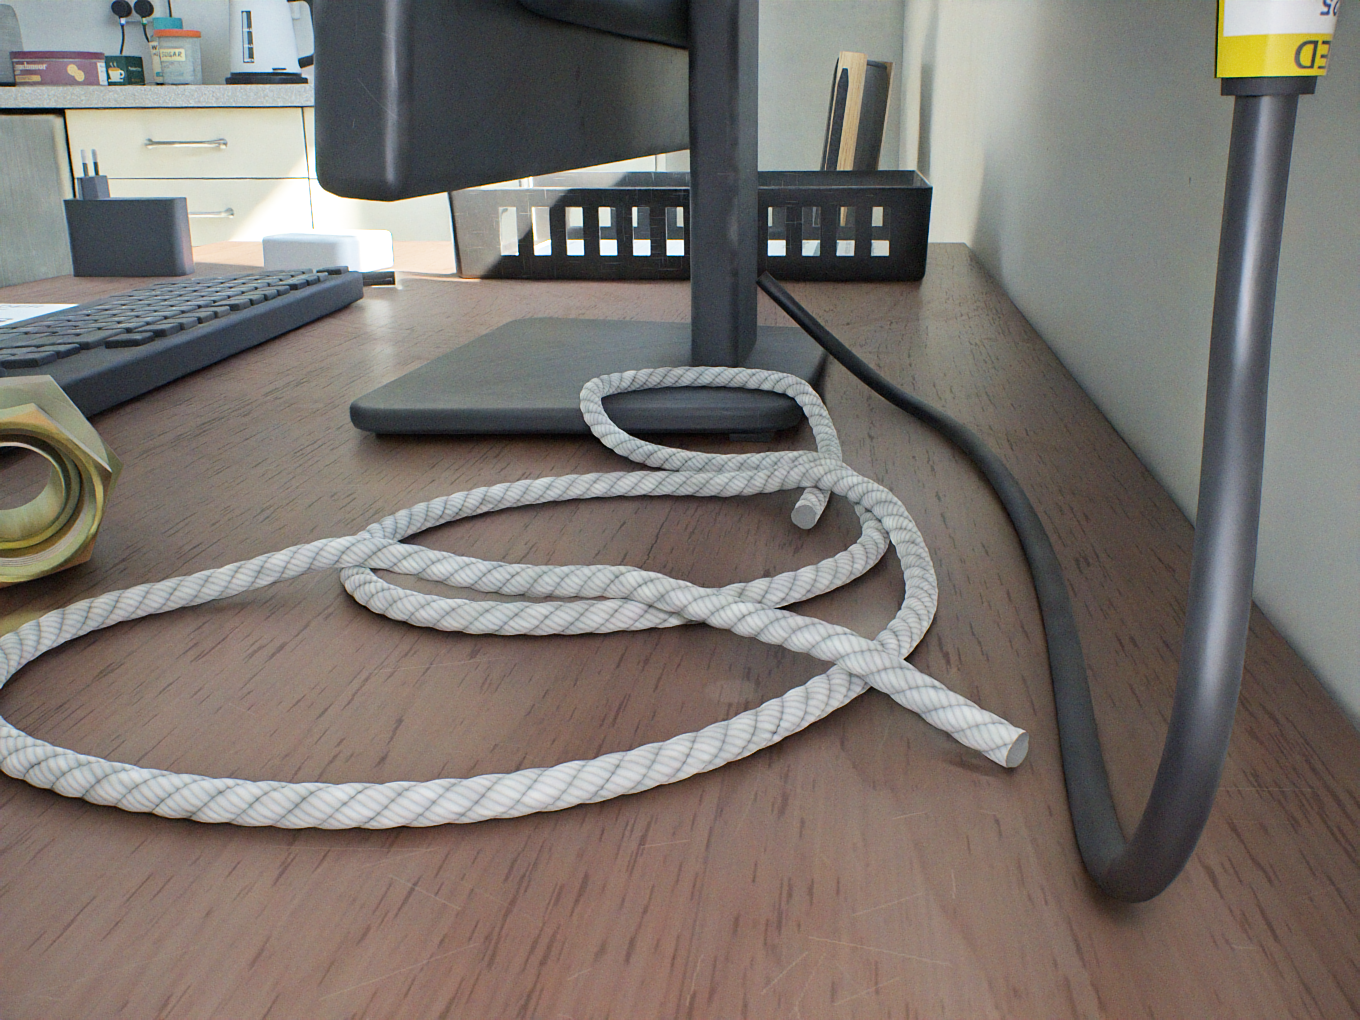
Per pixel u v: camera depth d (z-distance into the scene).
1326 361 0.298
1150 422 0.469
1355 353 0.281
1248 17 0.152
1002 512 0.409
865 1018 0.183
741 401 0.505
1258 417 0.160
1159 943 0.198
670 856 0.223
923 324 0.763
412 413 0.498
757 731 0.254
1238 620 0.154
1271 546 0.333
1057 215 0.695
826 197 0.939
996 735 0.248
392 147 0.312
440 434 0.515
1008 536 0.386
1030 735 0.264
